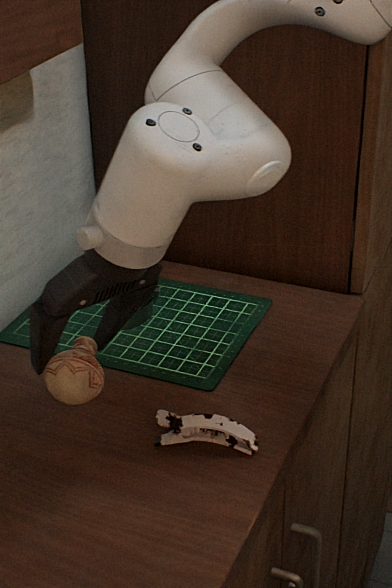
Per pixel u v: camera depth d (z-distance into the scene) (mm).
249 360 1085
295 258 1234
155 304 1197
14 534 846
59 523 857
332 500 1308
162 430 974
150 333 1136
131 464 927
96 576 800
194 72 754
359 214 1166
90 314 1179
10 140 1090
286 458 935
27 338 1132
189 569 805
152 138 682
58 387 890
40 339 835
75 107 1218
